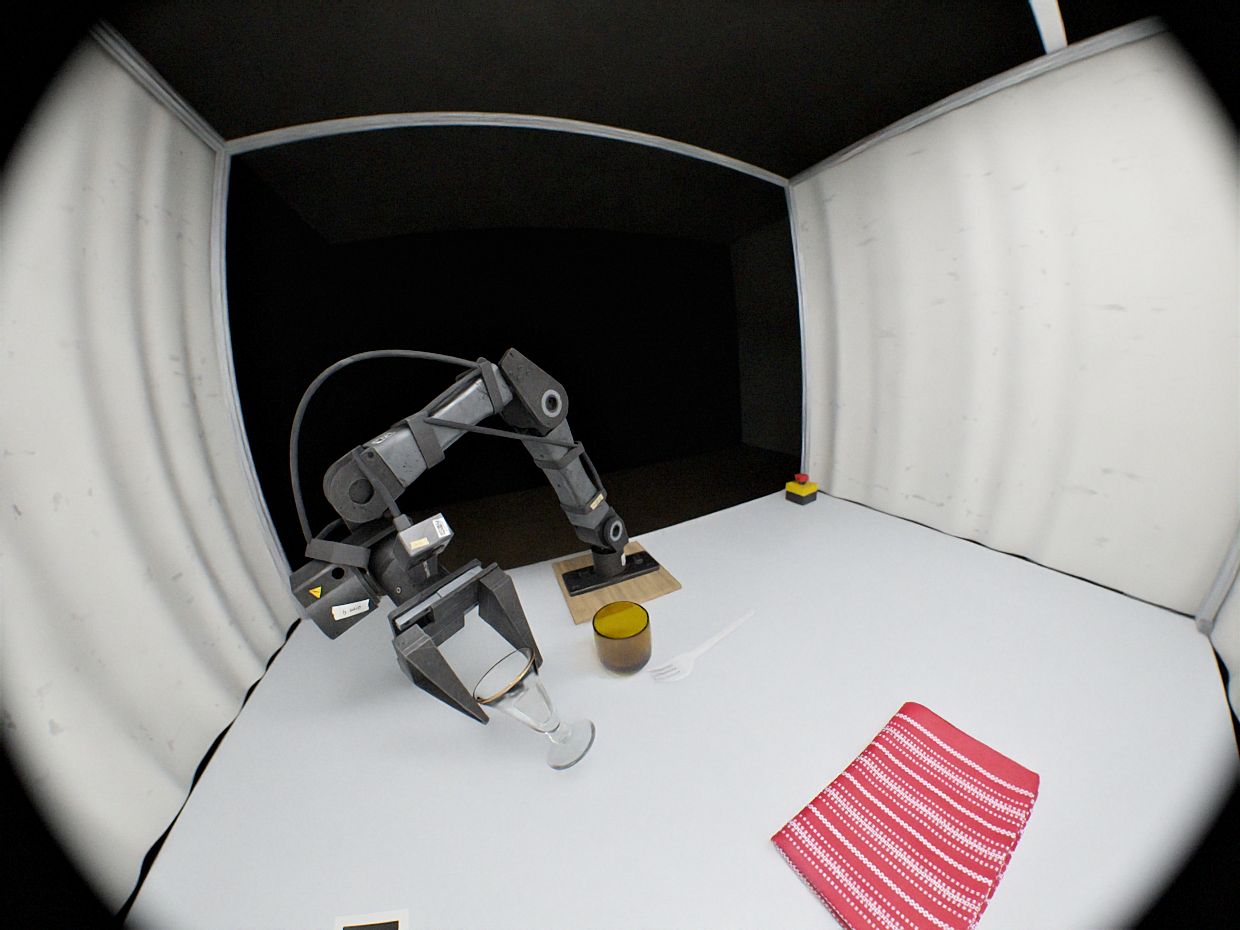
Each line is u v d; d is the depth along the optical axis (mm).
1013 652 266
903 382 646
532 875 163
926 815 147
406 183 1972
